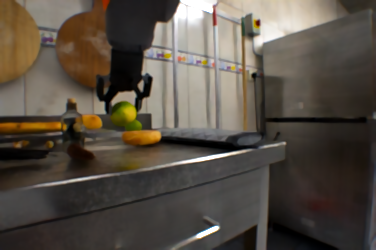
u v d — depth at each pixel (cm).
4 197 15.9
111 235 22.8
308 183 126.3
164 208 27.2
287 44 133.4
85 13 77.1
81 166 24.8
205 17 121.0
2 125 46.6
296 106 131.3
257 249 43.9
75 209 19.5
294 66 130.6
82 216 20.9
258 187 39.9
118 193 22.2
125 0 33.6
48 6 72.7
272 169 148.6
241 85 141.6
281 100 140.3
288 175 138.0
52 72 74.9
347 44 103.9
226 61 132.3
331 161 114.5
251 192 38.5
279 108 141.9
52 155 29.1
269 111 148.8
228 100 134.0
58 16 75.0
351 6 294.5
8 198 16.1
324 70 115.2
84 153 27.1
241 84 141.6
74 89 80.1
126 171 22.9
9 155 24.8
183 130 48.1
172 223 28.0
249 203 38.3
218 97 119.9
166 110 106.7
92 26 79.0
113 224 23.0
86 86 82.9
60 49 72.2
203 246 31.6
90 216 21.4
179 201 28.6
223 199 33.9
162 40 104.0
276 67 141.7
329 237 115.4
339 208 110.9
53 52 74.8
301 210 130.3
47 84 74.0
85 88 82.7
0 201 15.8
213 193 32.5
